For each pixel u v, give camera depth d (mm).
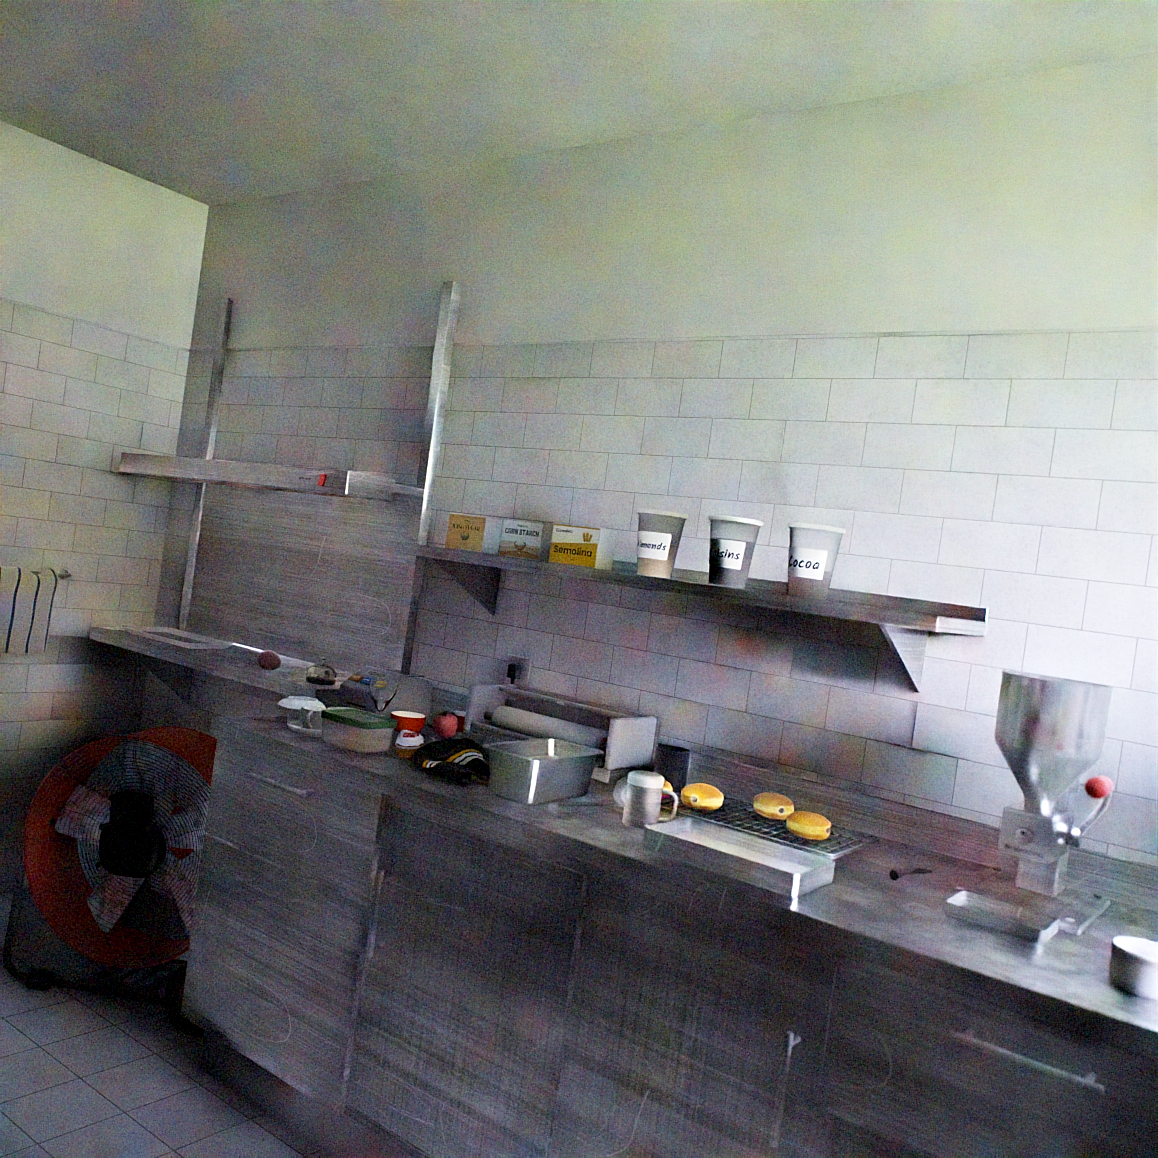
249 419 3721
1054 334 2147
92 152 3538
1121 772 2019
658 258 2741
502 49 2427
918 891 1866
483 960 2047
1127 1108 1383
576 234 2908
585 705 2613
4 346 3441
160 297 3853
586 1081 1911
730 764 2492
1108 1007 1410
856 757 2330
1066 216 2152
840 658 2368
